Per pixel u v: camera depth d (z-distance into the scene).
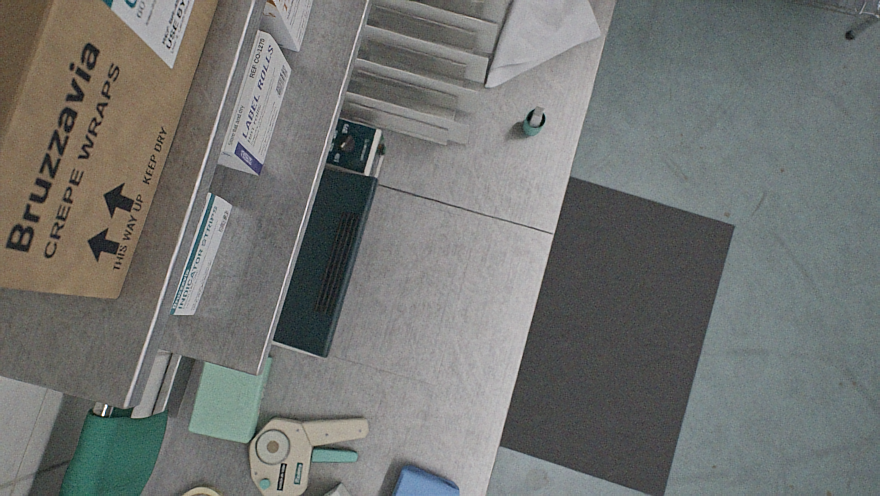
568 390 2.300
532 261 1.442
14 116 0.345
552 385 2.302
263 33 0.784
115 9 0.400
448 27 1.403
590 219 2.355
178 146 0.516
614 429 2.289
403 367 1.360
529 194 1.456
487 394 1.416
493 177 1.459
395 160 1.462
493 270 1.440
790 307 2.332
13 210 0.365
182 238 0.511
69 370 0.500
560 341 2.316
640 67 2.411
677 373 2.306
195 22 0.499
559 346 2.315
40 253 0.397
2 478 0.903
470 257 1.443
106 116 0.421
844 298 2.335
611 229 2.352
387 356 1.362
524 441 2.285
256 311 0.863
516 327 1.429
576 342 2.316
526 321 1.430
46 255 0.403
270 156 0.882
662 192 2.369
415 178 1.459
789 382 2.308
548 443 2.284
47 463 1.001
